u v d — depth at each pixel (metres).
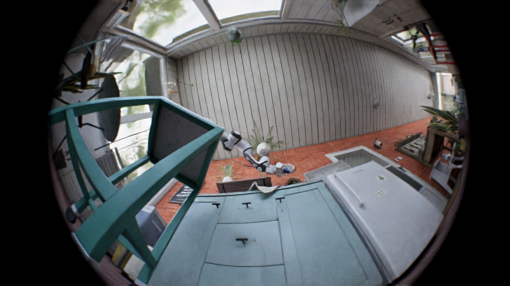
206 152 0.630
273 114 2.515
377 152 1.642
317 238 0.419
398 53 1.809
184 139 0.613
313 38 2.048
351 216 0.469
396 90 2.202
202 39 1.773
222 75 2.319
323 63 2.200
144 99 0.410
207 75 2.304
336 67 2.205
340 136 2.626
